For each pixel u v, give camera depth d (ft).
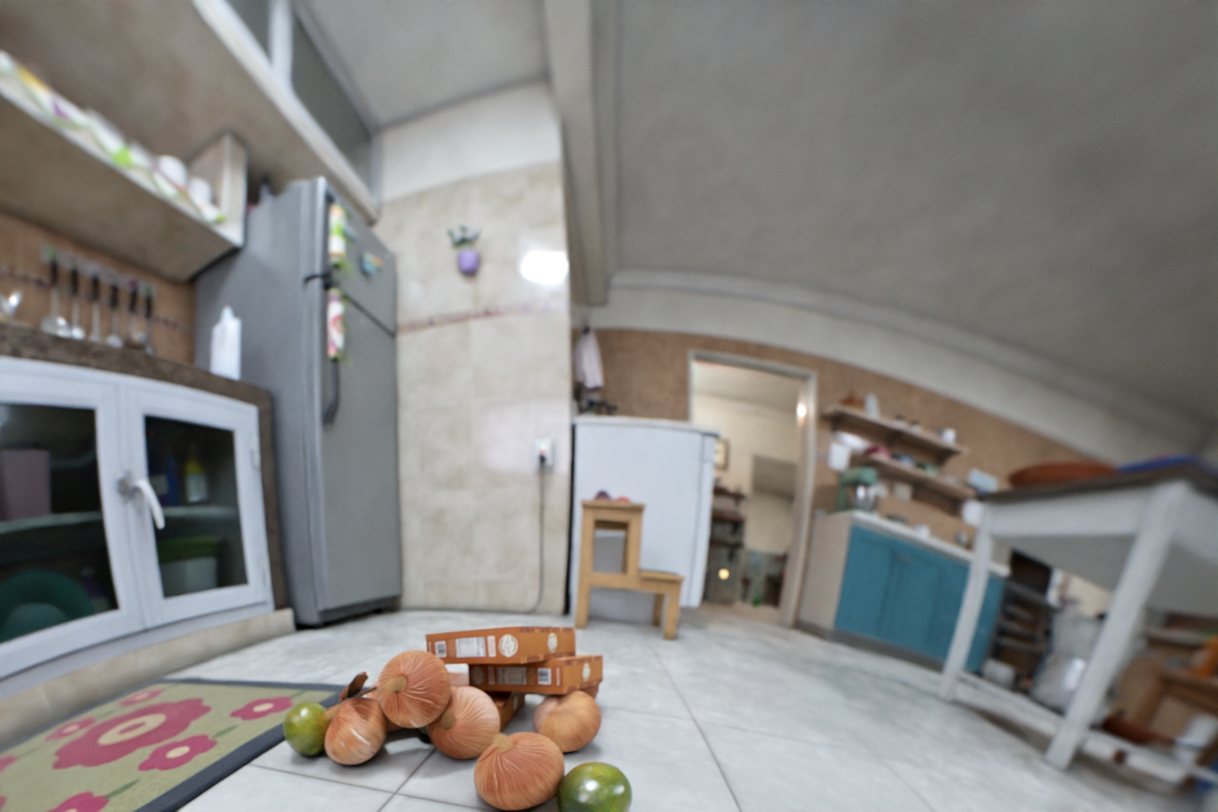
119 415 1.750
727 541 12.394
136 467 2.083
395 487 4.817
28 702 1.881
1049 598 3.252
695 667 2.855
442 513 5.121
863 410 4.313
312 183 1.525
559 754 1.079
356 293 2.759
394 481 4.754
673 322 5.253
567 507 4.567
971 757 1.514
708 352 5.394
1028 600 3.731
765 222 2.286
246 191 1.769
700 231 2.997
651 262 4.238
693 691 2.248
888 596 5.335
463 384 4.060
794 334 4.275
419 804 1.180
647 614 5.098
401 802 1.190
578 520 4.790
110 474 1.917
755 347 4.871
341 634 4.069
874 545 5.036
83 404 1.483
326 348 2.807
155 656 2.808
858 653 5.522
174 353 2.827
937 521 4.886
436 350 3.862
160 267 1.920
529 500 4.675
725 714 1.898
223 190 1.421
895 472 4.777
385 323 3.411
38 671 1.913
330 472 3.570
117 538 2.173
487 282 3.116
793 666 3.334
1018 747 1.762
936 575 4.586
